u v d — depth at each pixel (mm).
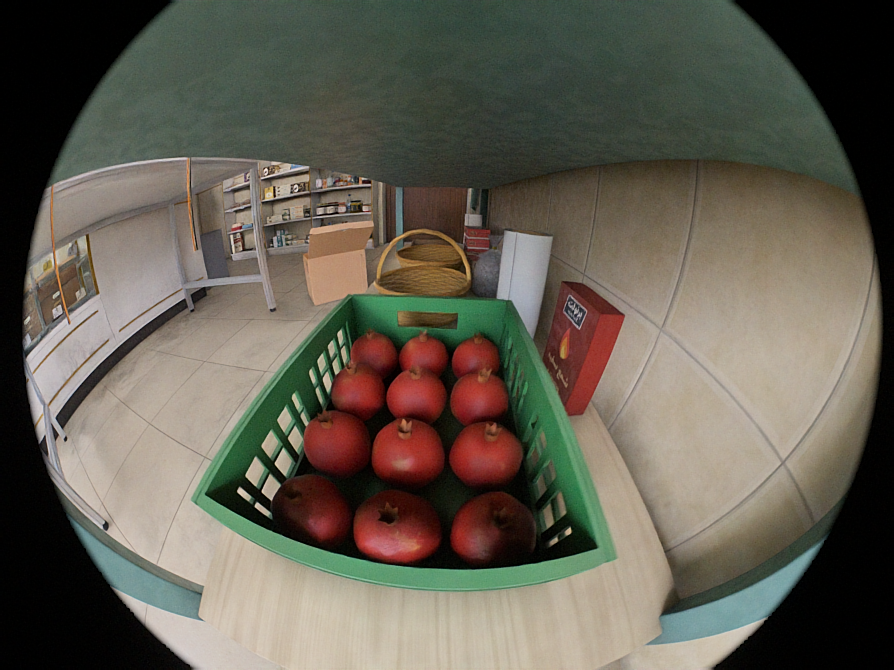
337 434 231
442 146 370
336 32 55
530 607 125
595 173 395
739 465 104
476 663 70
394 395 309
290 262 2161
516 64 97
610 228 379
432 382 321
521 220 918
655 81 62
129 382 439
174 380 565
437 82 134
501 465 220
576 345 337
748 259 119
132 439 265
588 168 417
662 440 237
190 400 516
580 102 132
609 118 144
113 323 454
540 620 109
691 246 203
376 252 2447
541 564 90
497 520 158
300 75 88
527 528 155
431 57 96
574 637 80
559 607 118
